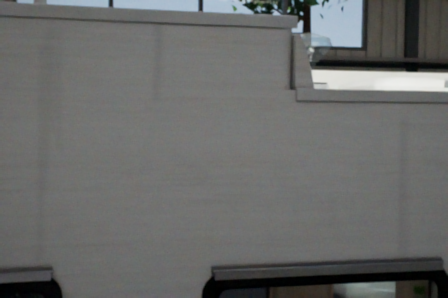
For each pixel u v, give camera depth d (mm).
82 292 2465
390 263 2728
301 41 2637
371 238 2723
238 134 2580
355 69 11365
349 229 2700
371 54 11476
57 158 2428
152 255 2519
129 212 2494
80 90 2438
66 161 2435
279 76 2611
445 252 2802
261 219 2613
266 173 2612
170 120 2518
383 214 2732
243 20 2565
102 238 2474
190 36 2525
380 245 2733
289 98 2623
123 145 2481
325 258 2680
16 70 2386
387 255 2742
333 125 2669
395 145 2734
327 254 2682
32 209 2414
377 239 2729
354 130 2691
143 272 2514
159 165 2514
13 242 2403
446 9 11770
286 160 2629
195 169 2546
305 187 2651
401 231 2753
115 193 2480
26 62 2392
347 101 2675
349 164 2690
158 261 2525
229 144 2574
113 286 2490
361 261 2710
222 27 2552
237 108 2576
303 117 2639
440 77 5411
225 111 2566
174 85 2517
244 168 2591
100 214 2470
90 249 2466
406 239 2759
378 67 11454
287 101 2622
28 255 2416
